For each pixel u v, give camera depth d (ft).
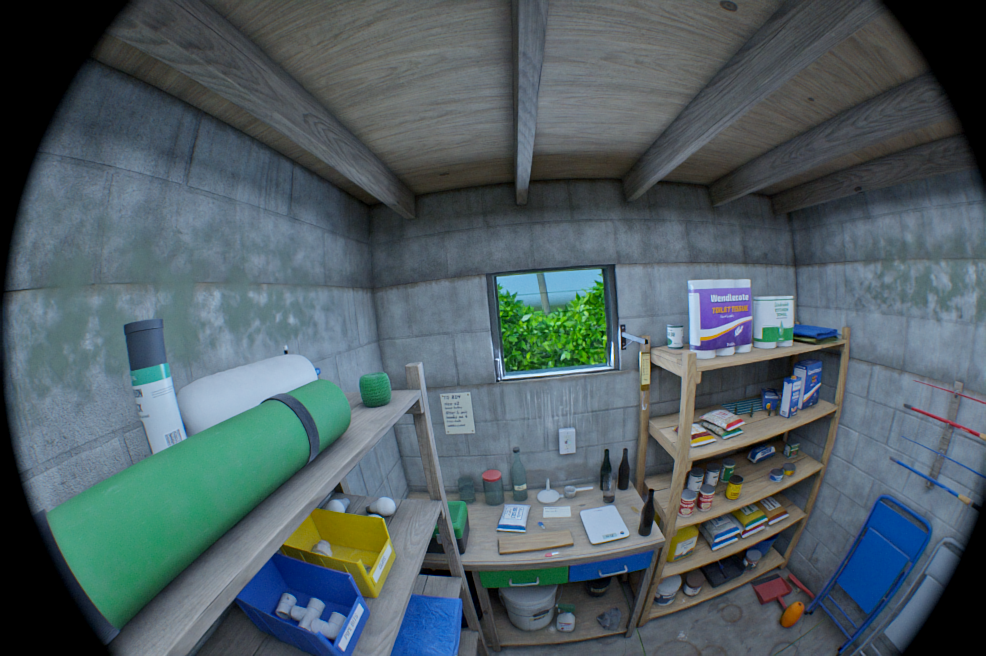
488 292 4.468
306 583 1.319
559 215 4.209
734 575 3.641
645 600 3.559
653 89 1.838
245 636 0.782
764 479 3.550
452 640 1.921
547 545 3.327
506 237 4.282
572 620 3.638
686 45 1.205
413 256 4.360
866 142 0.955
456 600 2.429
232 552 0.548
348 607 1.313
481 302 4.416
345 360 3.476
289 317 2.459
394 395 2.415
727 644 2.490
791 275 4.124
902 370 1.690
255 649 0.725
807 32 0.449
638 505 3.878
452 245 4.322
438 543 3.265
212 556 0.492
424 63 1.518
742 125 2.056
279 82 1.121
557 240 4.262
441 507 2.651
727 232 4.105
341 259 3.482
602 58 1.535
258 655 0.693
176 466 0.486
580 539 3.413
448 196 4.220
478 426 4.665
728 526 3.643
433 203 4.238
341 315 3.457
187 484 0.486
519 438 4.669
